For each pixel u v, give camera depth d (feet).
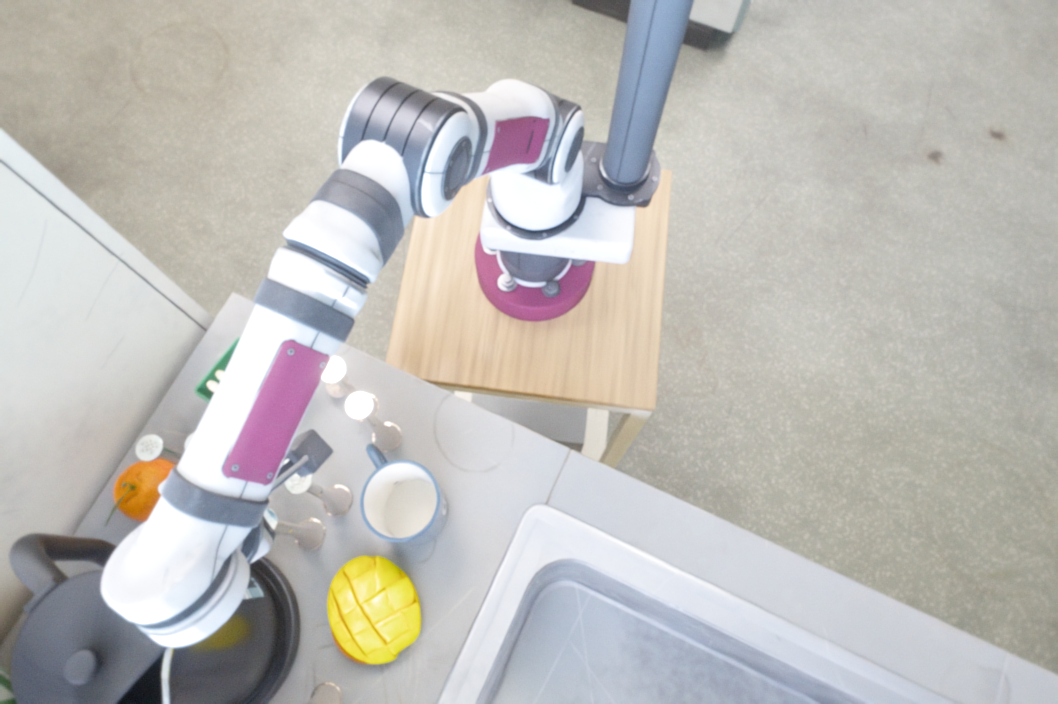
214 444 1.145
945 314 5.874
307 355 1.194
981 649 2.272
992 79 6.665
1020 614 5.088
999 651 2.270
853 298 5.934
